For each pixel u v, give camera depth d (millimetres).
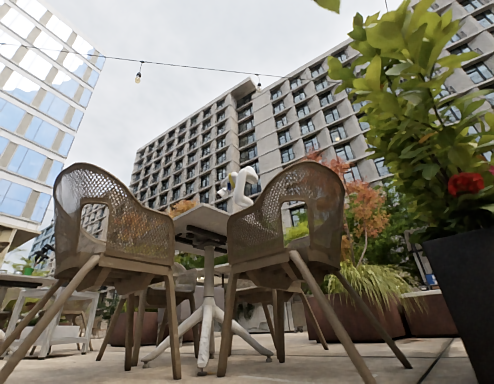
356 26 1109
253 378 882
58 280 1093
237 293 1814
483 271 652
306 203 990
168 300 1047
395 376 797
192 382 861
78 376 1076
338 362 1154
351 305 2295
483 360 600
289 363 1206
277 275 1219
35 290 2194
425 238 949
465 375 747
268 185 1028
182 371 1108
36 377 1081
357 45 1138
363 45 1069
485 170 907
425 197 1118
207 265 1515
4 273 2342
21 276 2431
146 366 1255
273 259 983
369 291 2223
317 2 477
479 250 671
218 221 1373
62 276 1056
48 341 1959
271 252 993
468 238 695
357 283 2345
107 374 1102
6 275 2351
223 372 946
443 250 727
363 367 643
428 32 677
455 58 639
